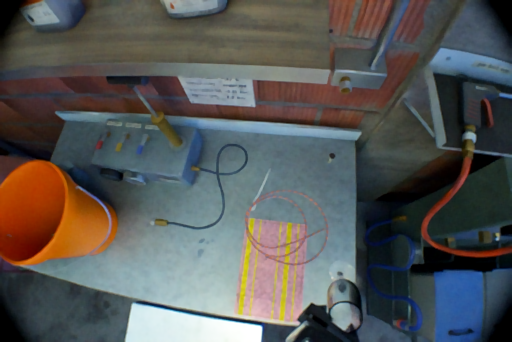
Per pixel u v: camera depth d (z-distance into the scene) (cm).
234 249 74.2
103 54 34.9
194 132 77.4
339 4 43.4
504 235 51.9
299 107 76.5
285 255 71.8
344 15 45.4
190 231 77.0
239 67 31.9
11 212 59.7
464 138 43.7
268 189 79.9
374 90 64.4
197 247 75.2
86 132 92.6
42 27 36.8
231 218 77.5
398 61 53.7
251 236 74.4
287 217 76.4
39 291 155.9
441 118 44.8
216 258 73.7
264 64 31.8
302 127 80.0
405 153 90.6
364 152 94.5
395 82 60.2
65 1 34.2
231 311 68.4
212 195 80.5
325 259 71.5
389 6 42.0
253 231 75.3
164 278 72.6
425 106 63.7
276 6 35.6
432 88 48.1
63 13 34.8
